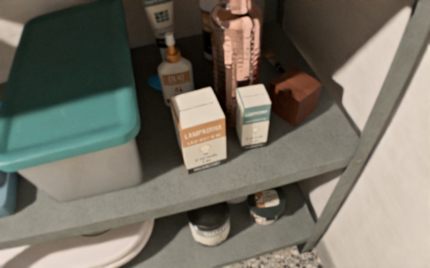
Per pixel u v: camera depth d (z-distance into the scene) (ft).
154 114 1.958
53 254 2.322
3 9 1.932
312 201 2.889
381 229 1.834
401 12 1.275
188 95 1.524
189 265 2.566
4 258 2.298
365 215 2.001
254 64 1.535
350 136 1.777
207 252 2.628
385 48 1.457
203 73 2.163
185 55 2.295
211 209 2.479
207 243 2.585
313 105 1.851
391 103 1.391
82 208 1.588
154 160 1.751
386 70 1.495
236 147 1.775
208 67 2.199
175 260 2.597
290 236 2.669
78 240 2.391
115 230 2.437
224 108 1.762
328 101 1.951
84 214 1.566
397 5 1.286
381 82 1.560
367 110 1.747
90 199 1.618
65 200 1.619
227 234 2.643
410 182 1.491
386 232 1.783
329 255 2.696
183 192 1.622
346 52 1.810
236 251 2.620
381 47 1.485
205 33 2.060
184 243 2.687
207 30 2.028
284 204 2.597
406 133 1.453
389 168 1.651
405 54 1.154
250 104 1.504
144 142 1.830
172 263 2.582
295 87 1.745
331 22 1.878
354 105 1.871
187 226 2.782
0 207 1.482
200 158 1.609
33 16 2.046
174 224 2.799
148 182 1.667
